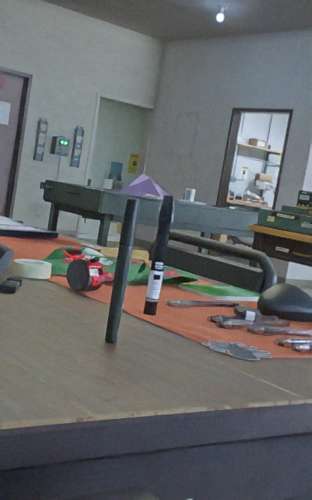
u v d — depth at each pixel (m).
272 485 0.658
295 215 3.892
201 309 1.019
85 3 9.321
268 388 0.652
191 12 8.852
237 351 0.777
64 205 4.533
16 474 0.494
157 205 4.483
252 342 0.843
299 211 4.100
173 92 10.641
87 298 0.963
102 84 10.356
